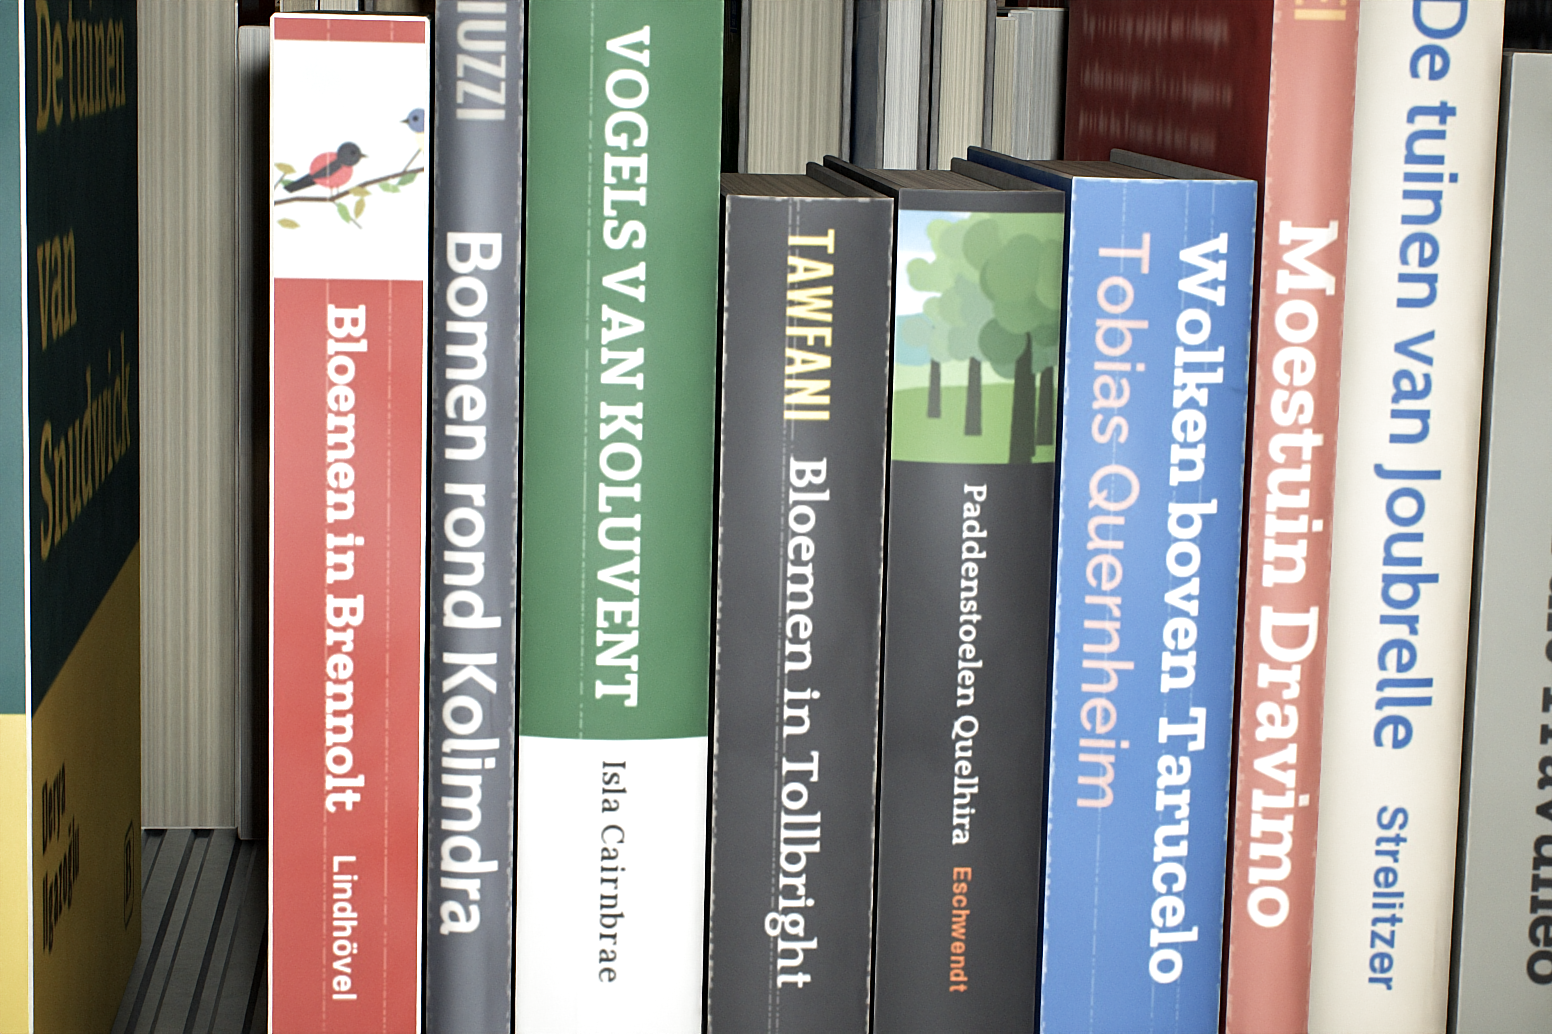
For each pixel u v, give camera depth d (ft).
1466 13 2.171
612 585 2.183
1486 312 2.213
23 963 2.164
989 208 2.153
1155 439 2.179
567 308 2.157
